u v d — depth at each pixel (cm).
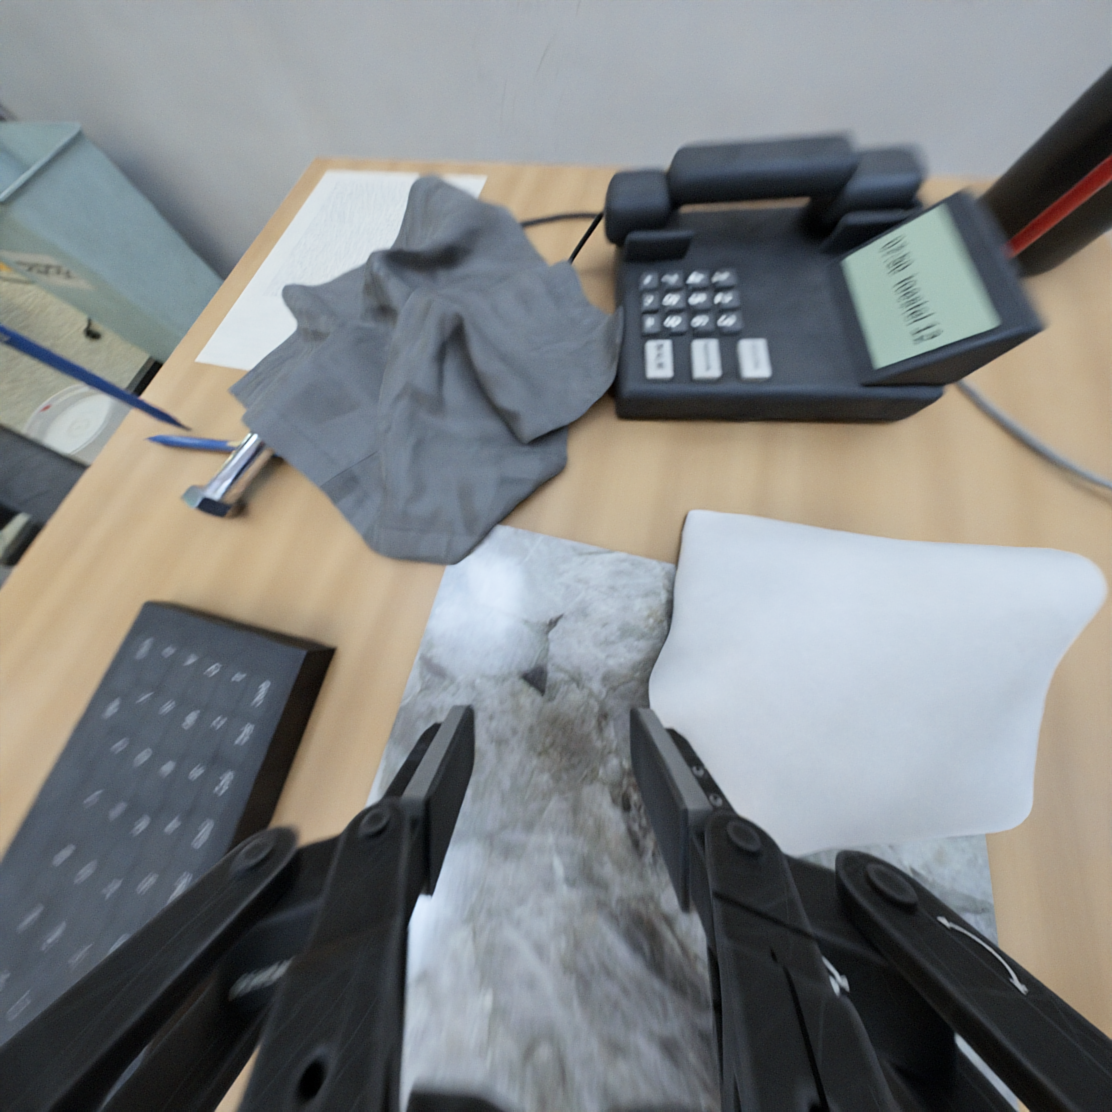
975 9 41.7
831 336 19.2
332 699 18.3
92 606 21.5
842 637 12.1
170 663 18.0
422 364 19.8
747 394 18.9
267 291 30.0
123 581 21.9
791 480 19.8
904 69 46.8
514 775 16.1
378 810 5.8
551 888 14.6
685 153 19.4
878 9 43.3
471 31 53.4
